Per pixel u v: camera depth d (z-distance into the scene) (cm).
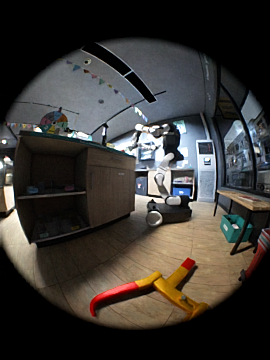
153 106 193.8
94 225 68.3
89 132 337.5
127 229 84.6
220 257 25.5
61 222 59.7
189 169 185.4
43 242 29.8
